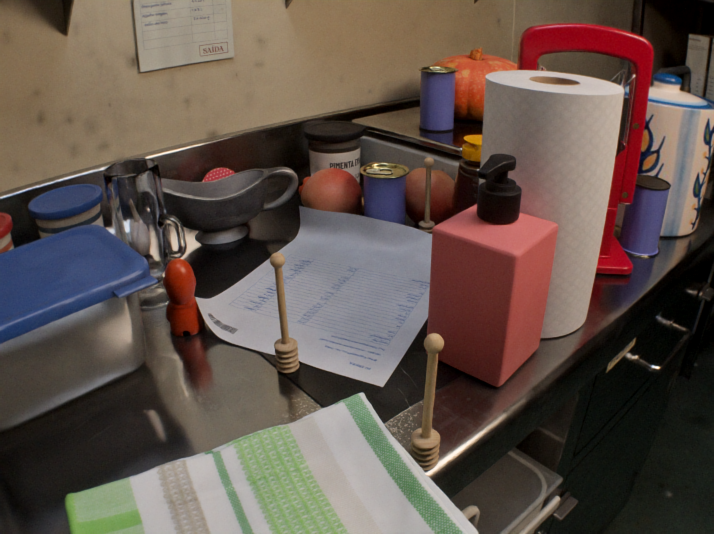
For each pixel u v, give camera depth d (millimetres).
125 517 323
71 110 671
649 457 1494
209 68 781
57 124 664
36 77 623
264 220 784
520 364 478
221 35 767
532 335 479
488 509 733
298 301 588
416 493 333
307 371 485
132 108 727
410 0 980
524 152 450
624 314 557
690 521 1269
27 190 649
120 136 730
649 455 1501
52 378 471
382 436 376
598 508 956
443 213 729
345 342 522
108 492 332
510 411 438
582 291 509
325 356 503
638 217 658
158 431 418
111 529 314
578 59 1427
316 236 724
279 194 876
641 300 582
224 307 575
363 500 345
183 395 457
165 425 424
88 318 563
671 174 680
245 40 801
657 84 697
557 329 518
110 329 545
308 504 339
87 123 692
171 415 435
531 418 462
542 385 464
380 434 379
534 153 446
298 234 730
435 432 382
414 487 336
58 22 615
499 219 427
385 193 671
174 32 720
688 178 681
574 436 653
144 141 757
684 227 718
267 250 699
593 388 633
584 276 501
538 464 683
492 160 414
